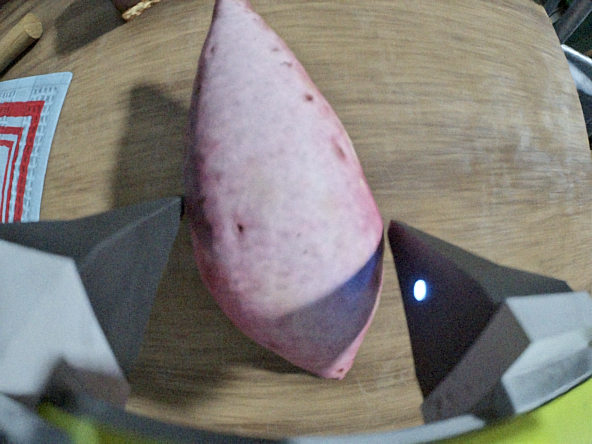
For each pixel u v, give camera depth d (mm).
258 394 152
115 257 50
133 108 147
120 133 147
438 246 73
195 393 151
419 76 148
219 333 150
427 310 69
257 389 152
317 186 79
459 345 52
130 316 57
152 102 147
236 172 79
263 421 152
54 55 145
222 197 81
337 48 147
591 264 152
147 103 147
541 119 149
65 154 147
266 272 79
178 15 145
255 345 151
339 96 148
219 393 152
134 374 151
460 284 57
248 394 152
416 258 80
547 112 148
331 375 124
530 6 146
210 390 151
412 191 149
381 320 151
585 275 152
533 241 151
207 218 84
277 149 78
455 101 148
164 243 80
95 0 144
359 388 152
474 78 148
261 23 91
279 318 84
